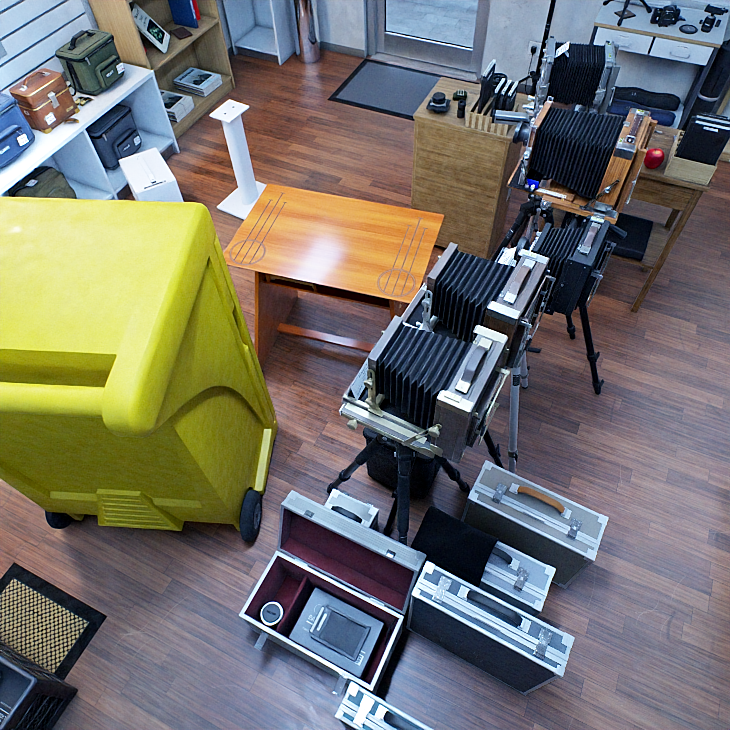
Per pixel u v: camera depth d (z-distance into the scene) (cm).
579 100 199.5
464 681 202.7
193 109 400.4
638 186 245.8
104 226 150.7
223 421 192.9
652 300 302.5
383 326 296.6
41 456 180.0
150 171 321.8
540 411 265.2
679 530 231.8
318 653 197.2
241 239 226.7
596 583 220.7
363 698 169.0
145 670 207.1
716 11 311.5
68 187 331.3
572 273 159.1
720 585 219.3
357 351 287.7
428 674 204.2
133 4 360.2
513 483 204.7
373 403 142.4
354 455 254.5
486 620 165.9
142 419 125.1
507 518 198.3
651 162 235.1
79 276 140.8
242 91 430.7
